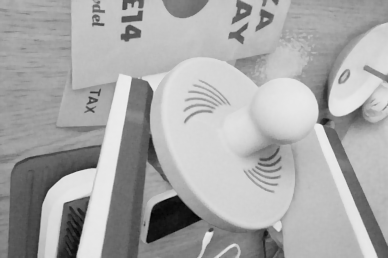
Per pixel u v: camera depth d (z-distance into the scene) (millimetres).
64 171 317
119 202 66
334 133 103
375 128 632
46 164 302
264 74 411
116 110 83
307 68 457
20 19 234
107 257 58
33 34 243
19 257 342
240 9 329
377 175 638
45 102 275
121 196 67
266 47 379
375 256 75
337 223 84
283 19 370
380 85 575
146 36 287
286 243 102
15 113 266
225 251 608
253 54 373
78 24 250
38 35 246
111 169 71
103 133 324
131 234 62
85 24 253
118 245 60
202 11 305
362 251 75
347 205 83
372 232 80
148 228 431
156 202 412
